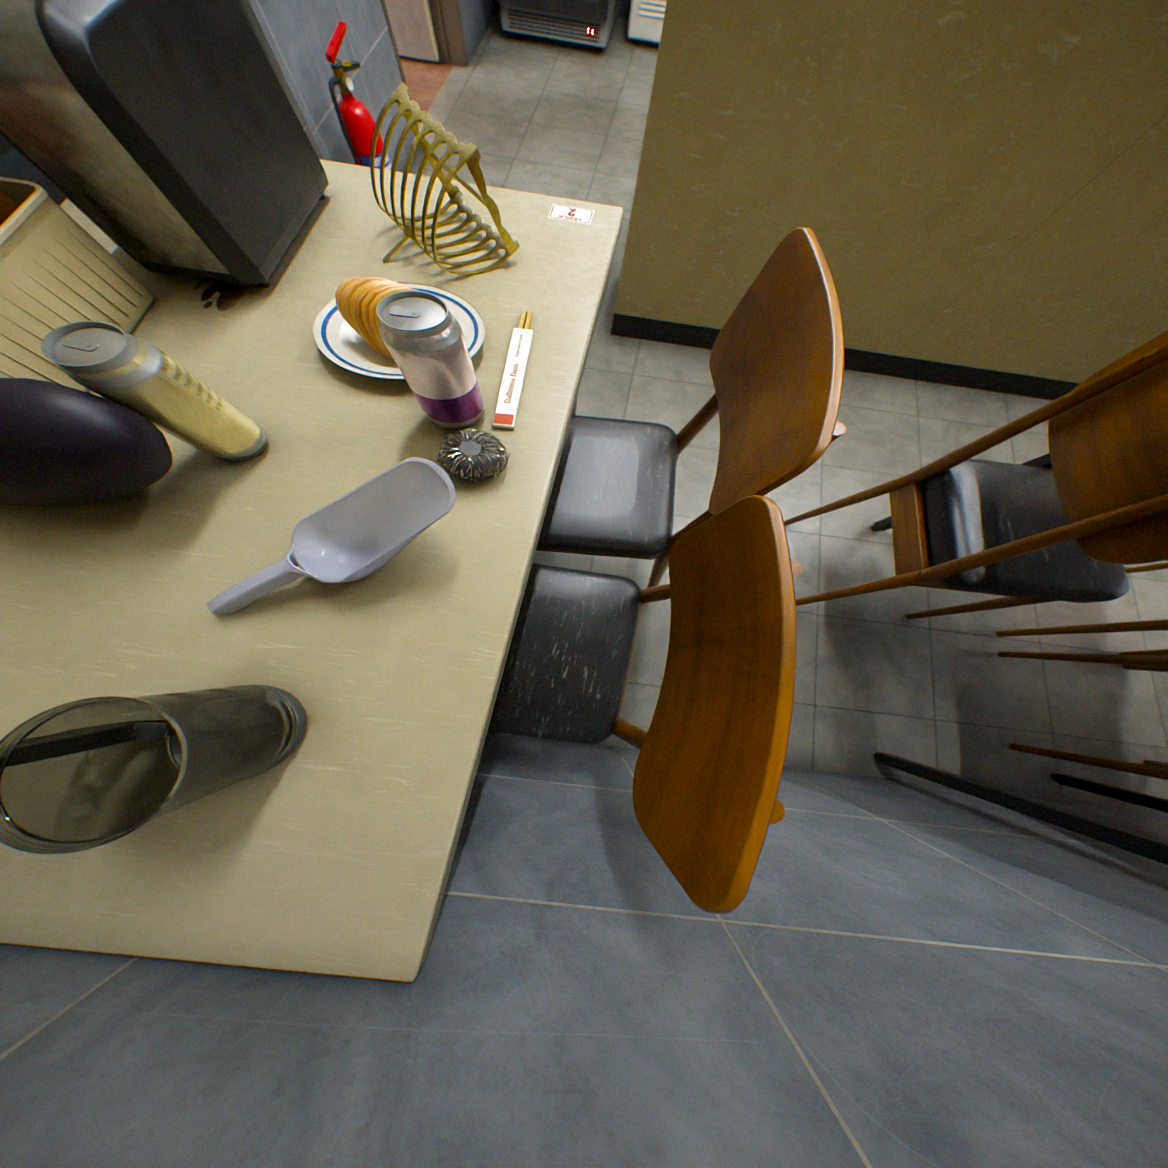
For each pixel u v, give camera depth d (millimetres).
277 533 327
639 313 1266
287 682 294
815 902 401
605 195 1575
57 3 232
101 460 243
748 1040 242
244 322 386
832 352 346
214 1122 172
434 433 364
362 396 371
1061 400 542
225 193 332
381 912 258
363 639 307
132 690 286
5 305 291
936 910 414
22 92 255
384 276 415
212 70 305
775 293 433
